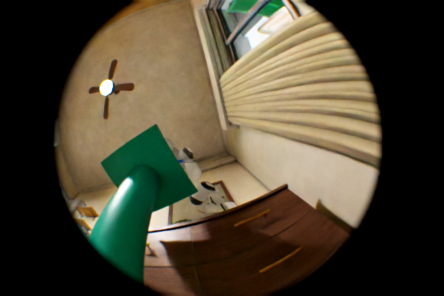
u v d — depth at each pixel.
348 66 0.187
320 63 0.290
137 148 0.441
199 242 0.434
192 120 2.252
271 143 1.037
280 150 0.934
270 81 0.634
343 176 0.403
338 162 0.434
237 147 1.958
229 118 1.516
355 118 0.238
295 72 0.434
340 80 0.247
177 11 1.610
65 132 1.426
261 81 0.695
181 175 0.508
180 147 2.300
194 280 0.246
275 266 0.249
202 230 0.502
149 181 0.383
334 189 0.463
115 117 1.860
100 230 0.119
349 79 0.207
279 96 0.586
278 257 0.282
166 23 1.655
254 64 0.699
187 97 2.143
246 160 1.733
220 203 0.727
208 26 1.251
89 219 0.946
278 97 0.596
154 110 2.045
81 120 1.593
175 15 1.637
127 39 1.522
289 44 0.384
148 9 1.379
